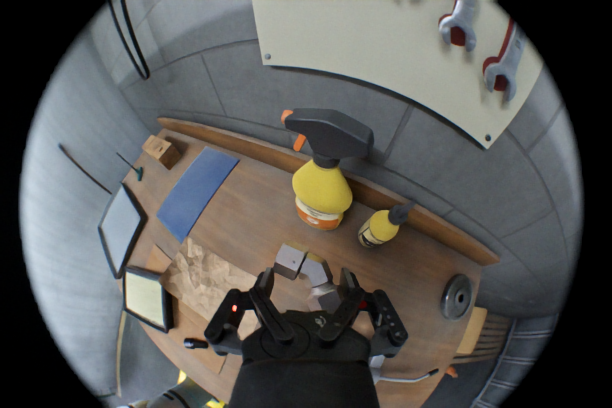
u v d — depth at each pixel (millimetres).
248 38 159
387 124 209
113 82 369
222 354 76
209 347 251
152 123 716
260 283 140
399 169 270
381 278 317
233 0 89
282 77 217
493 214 181
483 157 135
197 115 428
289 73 205
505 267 230
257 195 413
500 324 537
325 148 162
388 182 316
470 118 106
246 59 200
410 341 242
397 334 72
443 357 194
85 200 492
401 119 188
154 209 411
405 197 323
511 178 109
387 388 187
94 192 575
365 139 131
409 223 347
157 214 401
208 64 226
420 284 300
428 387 153
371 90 175
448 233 285
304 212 322
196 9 95
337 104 224
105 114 452
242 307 122
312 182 225
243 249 357
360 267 331
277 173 438
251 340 78
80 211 448
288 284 324
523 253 141
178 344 243
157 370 626
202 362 229
